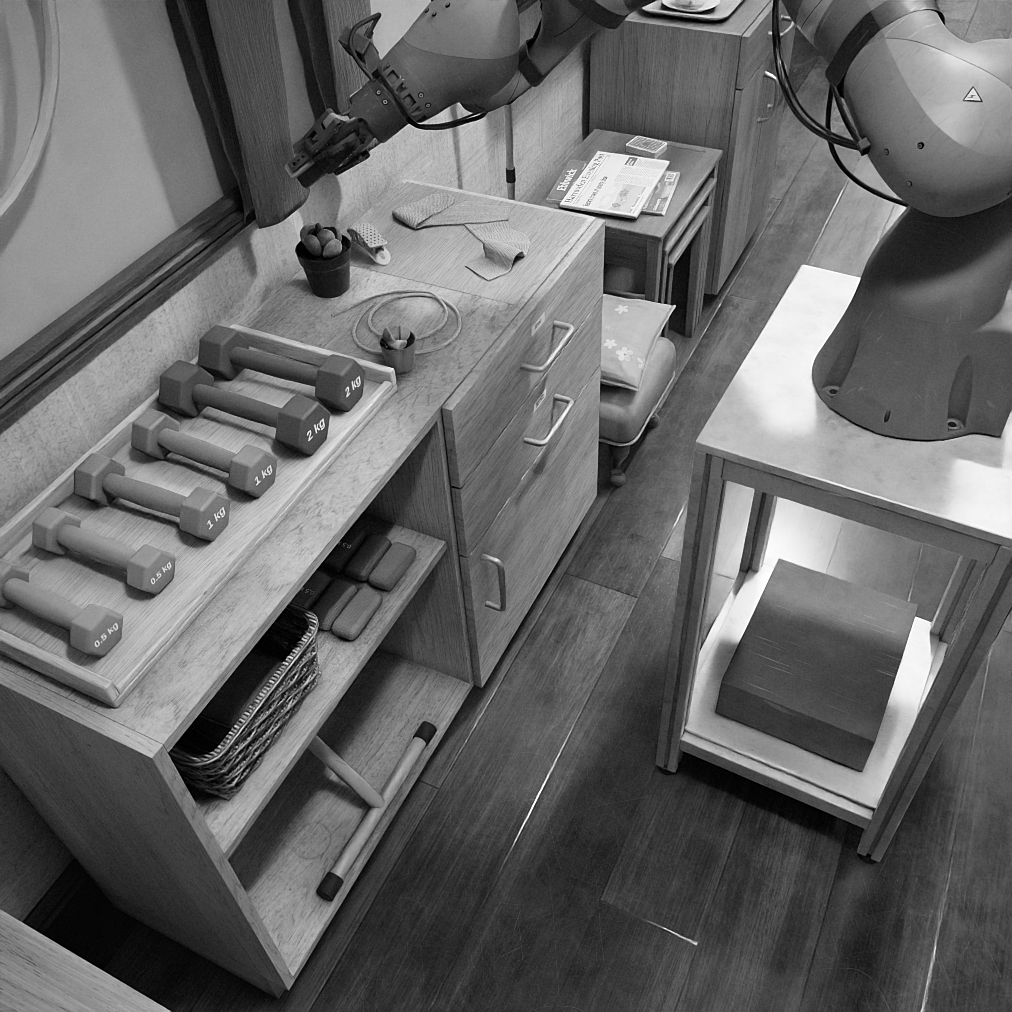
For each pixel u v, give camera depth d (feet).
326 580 4.977
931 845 5.683
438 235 5.682
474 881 5.653
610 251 7.832
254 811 4.172
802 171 11.486
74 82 3.895
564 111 8.379
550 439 5.564
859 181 4.101
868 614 5.860
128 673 3.484
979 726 6.219
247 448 4.085
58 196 3.986
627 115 8.528
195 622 3.736
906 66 3.323
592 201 7.620
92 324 4.255
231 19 4.159
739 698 5.593
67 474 4.167
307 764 5.802
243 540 3.921
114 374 4.553
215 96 4.447
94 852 4.840
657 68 8.132
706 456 4.198
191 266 4.708
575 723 6.366
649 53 8.079
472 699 6.530
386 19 5.673
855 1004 5.097
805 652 5.686
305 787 5.696
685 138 8.429
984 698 6.363
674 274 9.388
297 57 5.067
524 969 5.296
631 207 7.529
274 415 4.299
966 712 6.295
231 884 4.089
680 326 9.404
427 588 5.633
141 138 4.290
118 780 3.718
